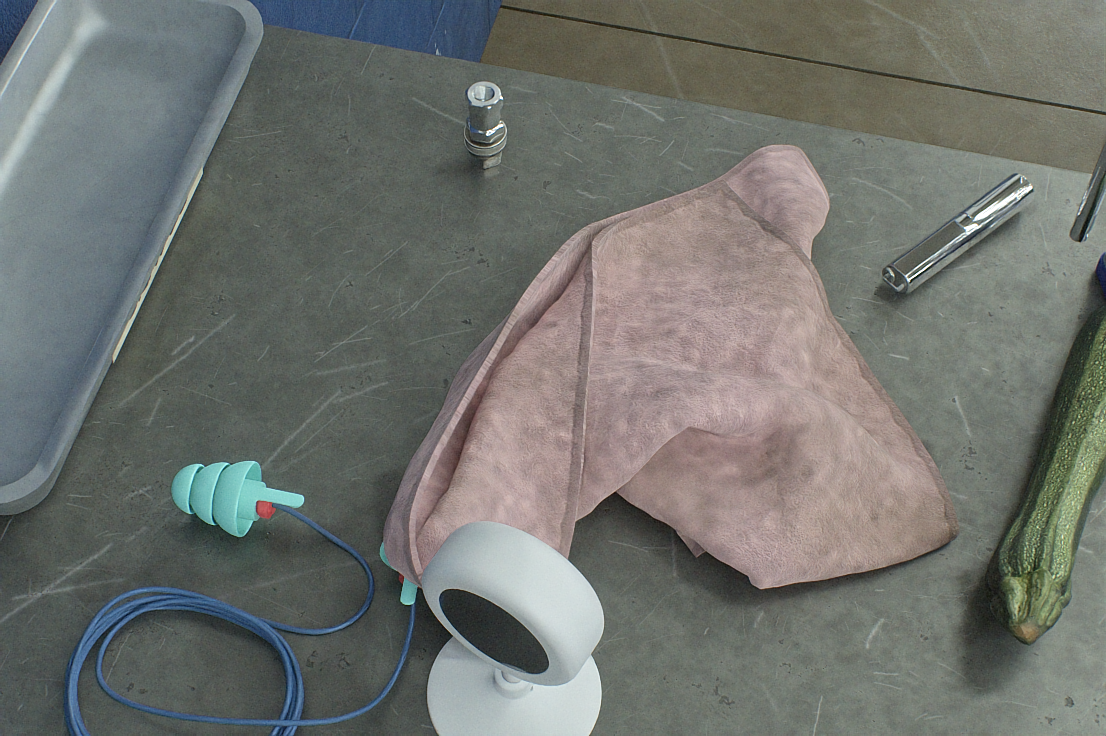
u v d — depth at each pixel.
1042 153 1.944
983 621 0.683
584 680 0.661
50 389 0.737
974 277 0.780
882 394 0.739
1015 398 0.743
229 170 0.812
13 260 0.776
